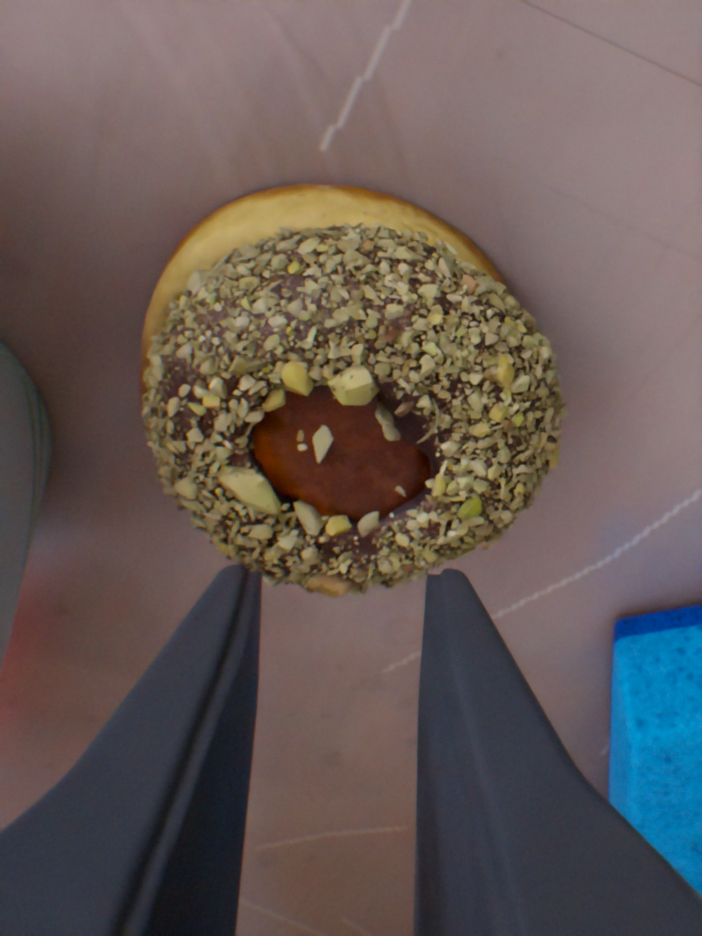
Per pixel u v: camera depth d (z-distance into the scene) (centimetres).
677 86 16.0
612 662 21.4
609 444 19.2
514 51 15.5
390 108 15.8
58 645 20.4
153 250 16.6
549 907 5.7
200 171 16.0
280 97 15.5
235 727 7.7
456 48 15.4
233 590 8.6
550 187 16.6
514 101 15.9
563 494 19.7
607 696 22.6
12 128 15.4
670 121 16.3
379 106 15.7
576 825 6.3
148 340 16.1
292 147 15.9
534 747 7.0
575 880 5.9
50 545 19.2
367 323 14.1
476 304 14.9
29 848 5.7
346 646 21.1
